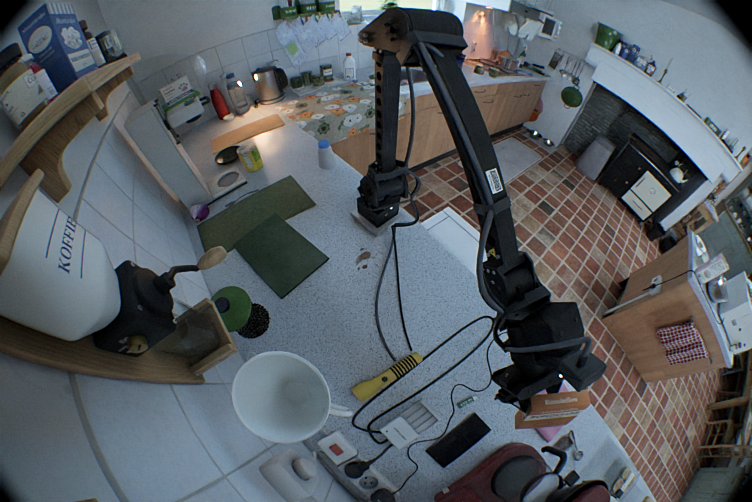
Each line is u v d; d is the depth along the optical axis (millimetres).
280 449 350
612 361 1251
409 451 438
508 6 902
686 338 677
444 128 1733
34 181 60
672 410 871
